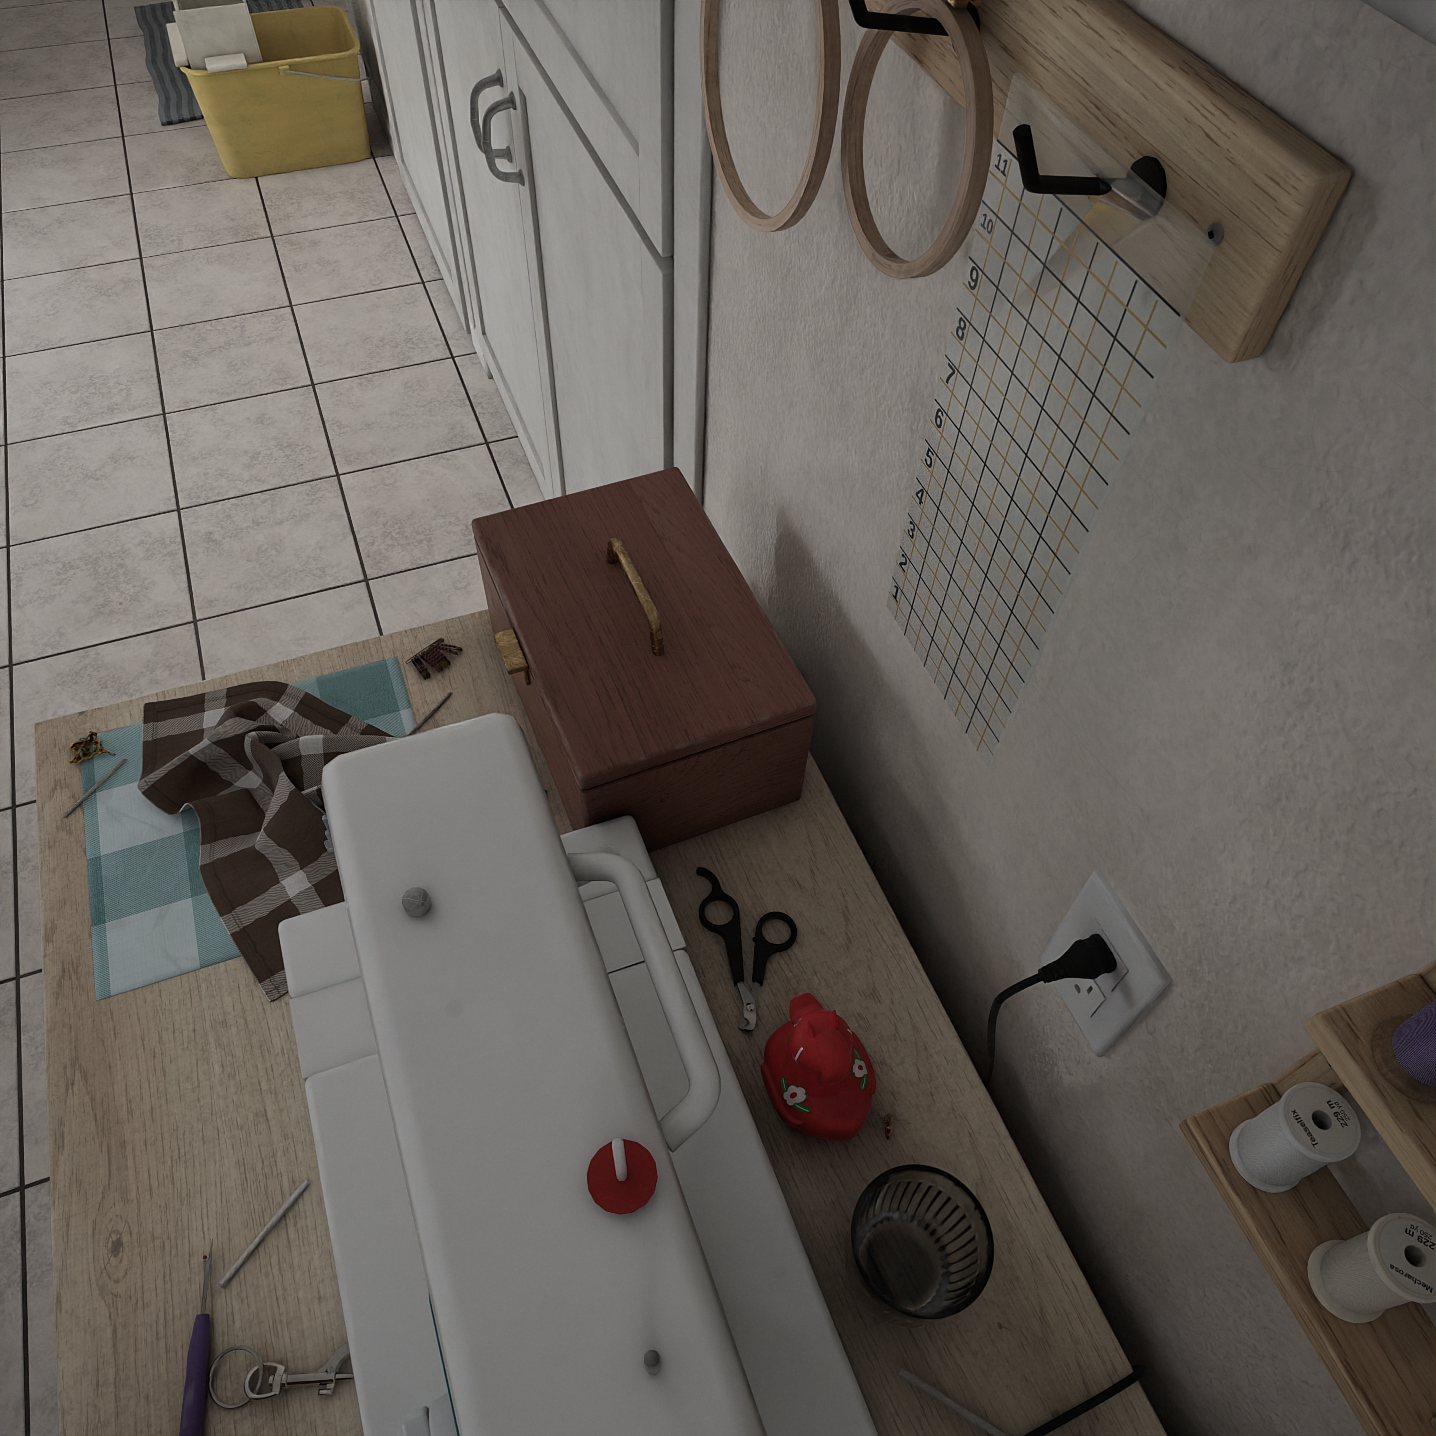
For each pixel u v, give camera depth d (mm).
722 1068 685
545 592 841
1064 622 577
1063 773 619
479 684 953
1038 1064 755
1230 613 459
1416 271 341
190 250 2631
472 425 2294
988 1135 744
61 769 888
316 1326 664
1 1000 1542
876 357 693
